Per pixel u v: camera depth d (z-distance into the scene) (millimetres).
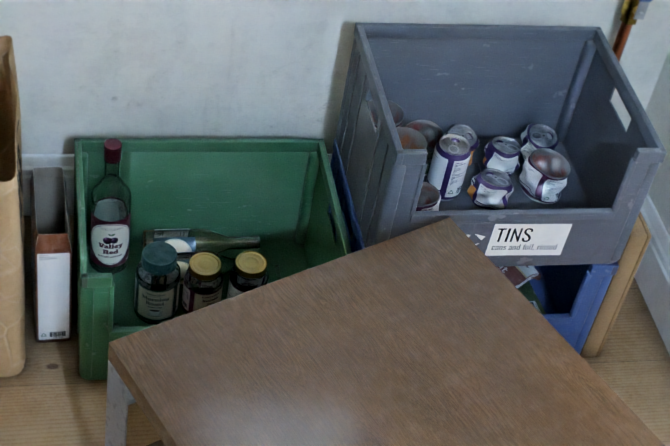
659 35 2552
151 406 1735
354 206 2326
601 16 2494
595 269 2319
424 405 1805
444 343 1893
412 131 2335
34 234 2200
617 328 2595
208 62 2412
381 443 1747
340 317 1900
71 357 2341
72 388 2292
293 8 2359
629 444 1808
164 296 2360
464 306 1953
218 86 2456
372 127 2192
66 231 2381
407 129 2336
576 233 2249
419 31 2303
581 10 2475
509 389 1848
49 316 2308
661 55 2590
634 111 2229
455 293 1969
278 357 1828
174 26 2343
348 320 1898
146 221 2525
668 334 2567
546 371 1883
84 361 2262
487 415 1808
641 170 2166
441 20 2435
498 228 2204
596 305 2393
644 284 2665
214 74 2434
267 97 2495
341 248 2276
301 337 1861
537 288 2632
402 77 2378
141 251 2544
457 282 1987
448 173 2318
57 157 2503
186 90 2450
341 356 1846
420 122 2418
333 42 2429
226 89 2464
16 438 2200
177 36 2360
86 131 2478
